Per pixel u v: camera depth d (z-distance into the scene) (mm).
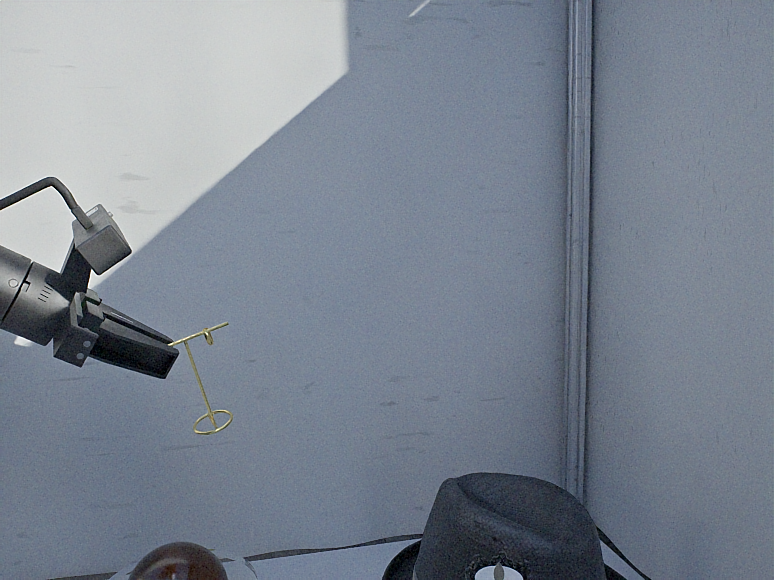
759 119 554
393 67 754
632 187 732
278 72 730
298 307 768
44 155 685
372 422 800
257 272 750
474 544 610
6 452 710
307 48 734
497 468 841
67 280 523
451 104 778
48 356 712
